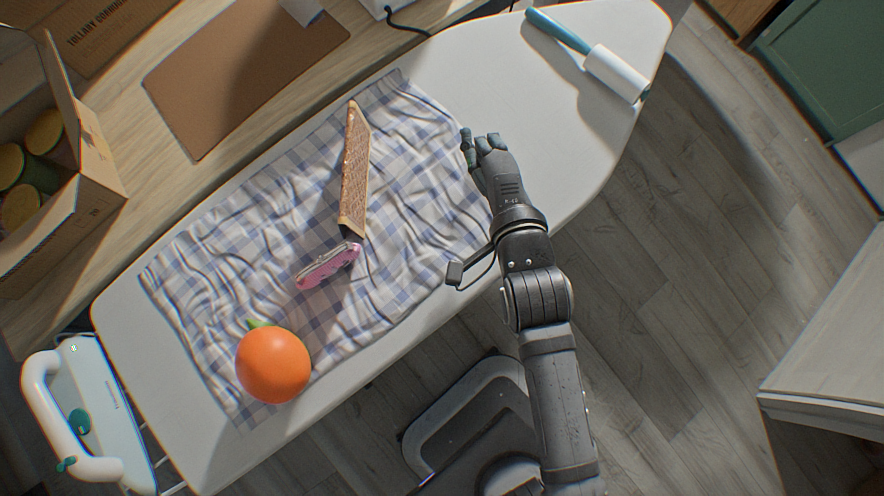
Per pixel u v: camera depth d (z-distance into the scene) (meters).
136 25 0.721
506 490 0.728
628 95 0.683
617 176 1.646
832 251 1.603
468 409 1.241
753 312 1.548
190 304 0.643
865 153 1.529
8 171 0.577
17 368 1.451
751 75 1.764
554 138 0.705
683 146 1.678
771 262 1.589
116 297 0.643
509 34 0.743
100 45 0.689
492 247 0.542
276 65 0.722
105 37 0.685
